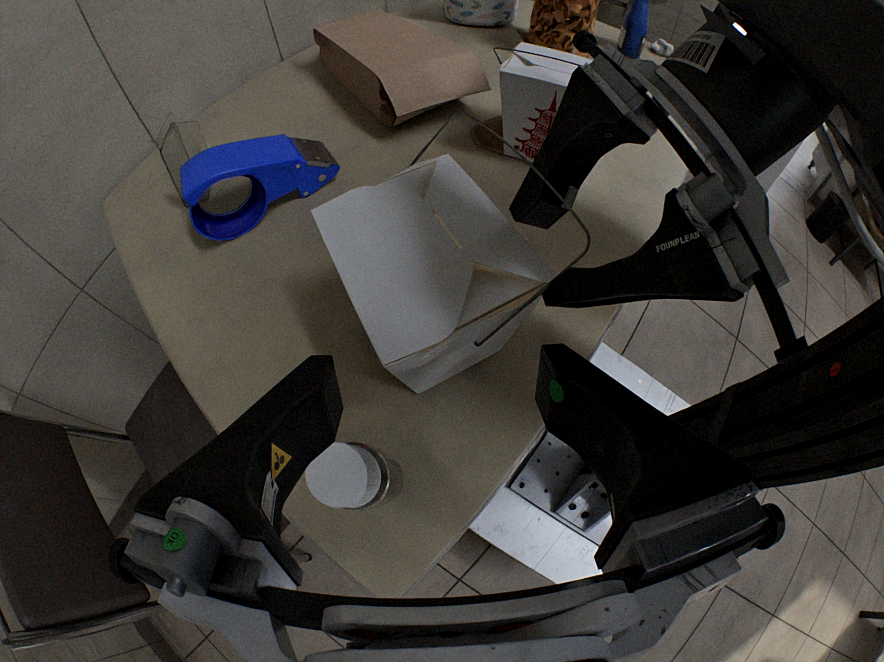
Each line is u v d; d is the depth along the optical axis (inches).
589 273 5.45
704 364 40.02
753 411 6.64
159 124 16.67
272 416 3.84
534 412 9.87
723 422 7.75
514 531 17.74
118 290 20.79
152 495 2.54
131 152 16.05
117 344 22.80
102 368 22.09
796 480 5.32
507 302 6.58
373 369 10.54
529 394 10.09
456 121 15.50
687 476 2.72
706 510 2.34
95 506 11.92
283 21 18.55
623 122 4.74
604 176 13.80
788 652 18.22
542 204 6.58
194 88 17.12
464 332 6.45
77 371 19.53
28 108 7.22
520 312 6.87
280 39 19.62
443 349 6.42
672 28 52.15
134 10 9.32
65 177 12.36
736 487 2.46
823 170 48.14
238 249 12.71
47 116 8.82
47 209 12.12
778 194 55.40
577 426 4.39
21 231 10.77
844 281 45.33
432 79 13.21
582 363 4.66
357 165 14.33
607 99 4.80
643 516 2.45
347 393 10.25
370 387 10.32
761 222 3.19
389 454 9.50
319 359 4.99
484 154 14.36
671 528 2.33
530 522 17.90
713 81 2.78
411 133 15.17
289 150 11.97
